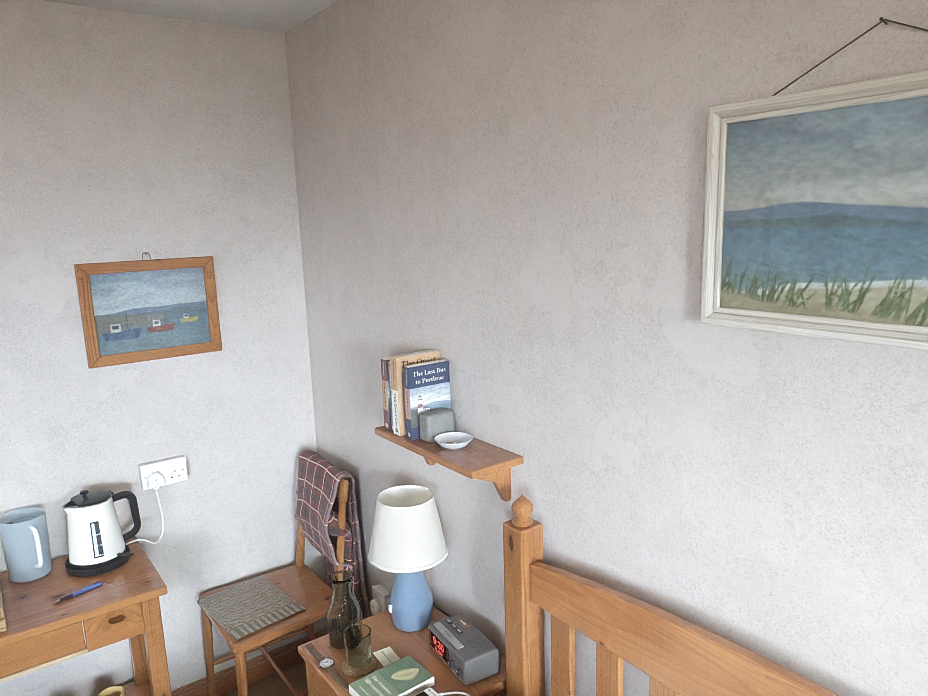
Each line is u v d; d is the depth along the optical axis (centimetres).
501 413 173.3
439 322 190.1
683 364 127.0
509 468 172.9
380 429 193.6
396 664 177.8
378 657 184.7
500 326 168.7
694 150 119.0
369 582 250.5
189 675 254.6
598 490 149.4
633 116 128.3
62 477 220.9
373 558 190.6
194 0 205.4
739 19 109.3
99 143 214.5
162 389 235.4
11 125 200.7
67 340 216.6
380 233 209.2
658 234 127.4
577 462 153.5
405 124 189.9
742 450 119.6
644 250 130.5
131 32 215.6
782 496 114.8
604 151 135.0
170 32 222.1
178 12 216.4
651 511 138.1
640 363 135.1
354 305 229.6
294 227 255.3
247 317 249.4
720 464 123.6
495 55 156.5
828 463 107.7
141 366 230.4
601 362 143.4
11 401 209.9
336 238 233.3
